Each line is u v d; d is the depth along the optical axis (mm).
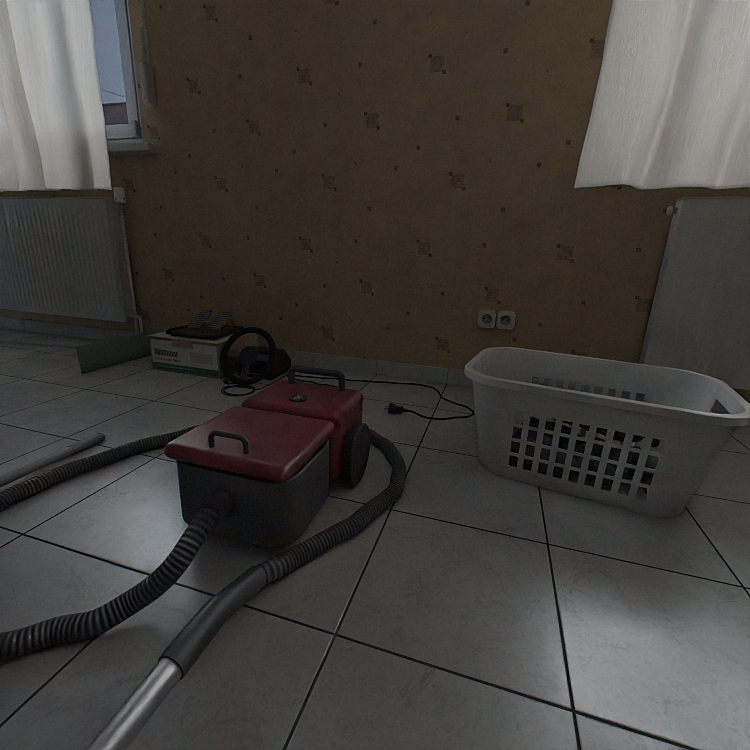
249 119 1724
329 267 1790
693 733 486
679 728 491
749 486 1036
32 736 458
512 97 1424
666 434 818
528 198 1491
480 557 756
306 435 771
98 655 550
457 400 1568
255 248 1873
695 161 1197
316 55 1579
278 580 686
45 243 2127
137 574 687
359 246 1725
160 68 1783
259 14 1602
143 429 1222
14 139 1907
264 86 1669
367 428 990
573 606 657
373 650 572
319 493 802
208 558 729
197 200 1897
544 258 1527
